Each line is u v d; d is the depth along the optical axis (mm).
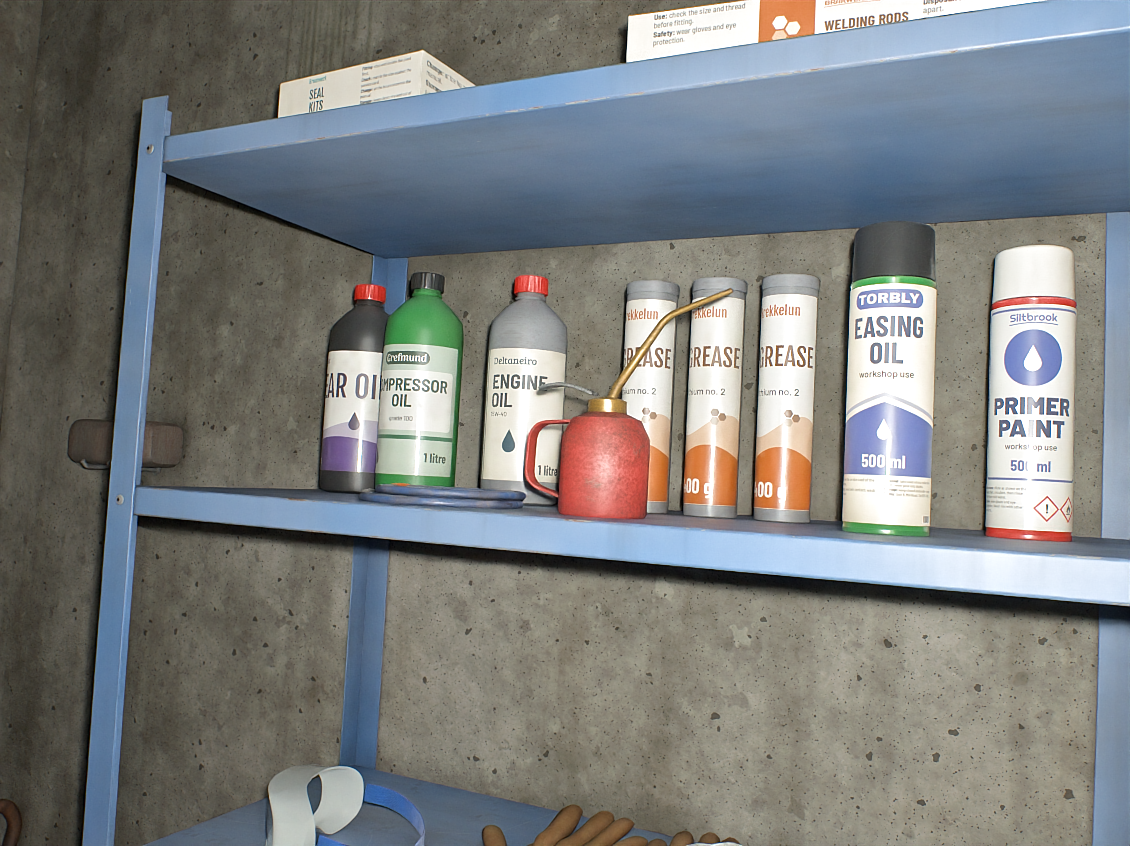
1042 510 745
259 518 824
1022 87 647
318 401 1340
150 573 1459
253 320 1407
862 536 656
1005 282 779
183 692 1409
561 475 778
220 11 1492
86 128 1613
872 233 729
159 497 880
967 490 963
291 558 1339
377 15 1351
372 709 1253
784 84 666
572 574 1147
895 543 596
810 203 938
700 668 1069
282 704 1325
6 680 1590
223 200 1454
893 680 979
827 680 1008
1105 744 887
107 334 1546
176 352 1472
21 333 1645
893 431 707
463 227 1102
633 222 1043
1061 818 902
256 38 1452
